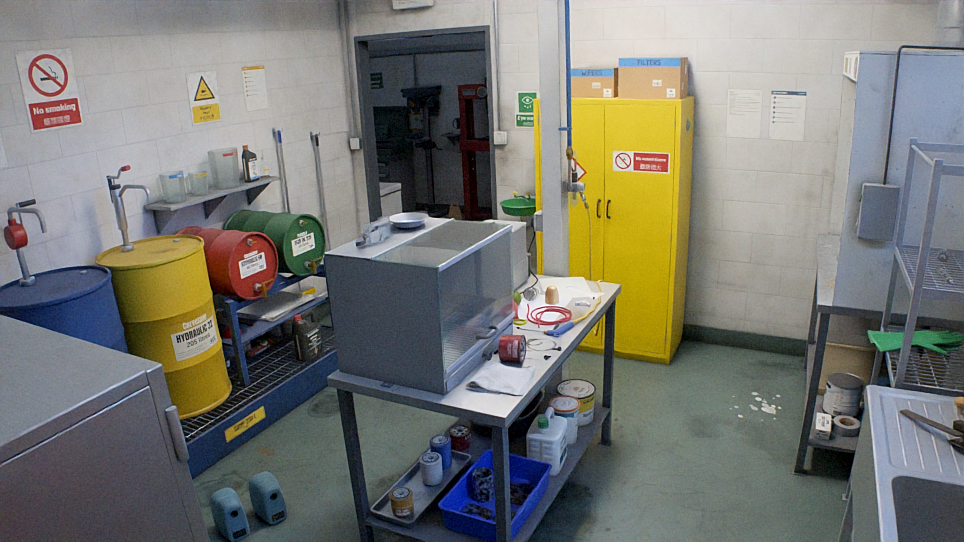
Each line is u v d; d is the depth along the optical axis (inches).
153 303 122.29
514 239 116.49
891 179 93.78
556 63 113.16
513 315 100.28
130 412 34.01
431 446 109.61
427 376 84.95
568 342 98.24
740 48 145.87
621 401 147.34
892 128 91.40
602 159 152.64
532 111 175.01
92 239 130.88
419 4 175.73
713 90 152.04
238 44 159.41
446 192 330.03
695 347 171.56
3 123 110.53
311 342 156.08
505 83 175.92
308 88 185.21
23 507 28.69
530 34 168.06
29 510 28.98
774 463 120.76
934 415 69.79
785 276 158.53
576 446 116.36
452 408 82.20
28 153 115.70
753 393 146.61
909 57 87.14
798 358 161.66
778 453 123.73
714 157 157.31
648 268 156.30
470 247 85.48
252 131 168.43
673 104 140.86
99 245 132.59
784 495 111.43
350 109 201.73
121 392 33.38
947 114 87.18
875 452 63.76
